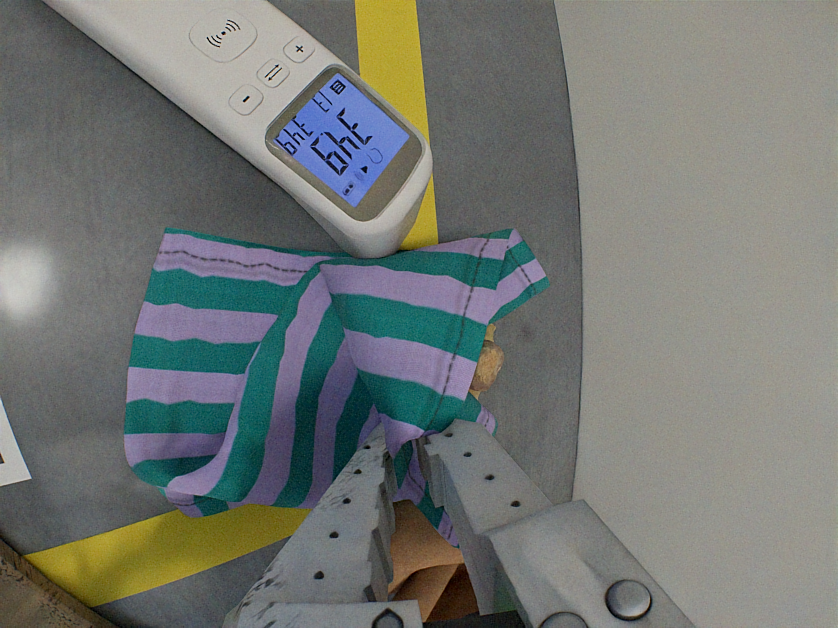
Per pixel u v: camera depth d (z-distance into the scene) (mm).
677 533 203
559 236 216
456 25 155
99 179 88
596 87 194
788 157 125
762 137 132
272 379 111
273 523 133
